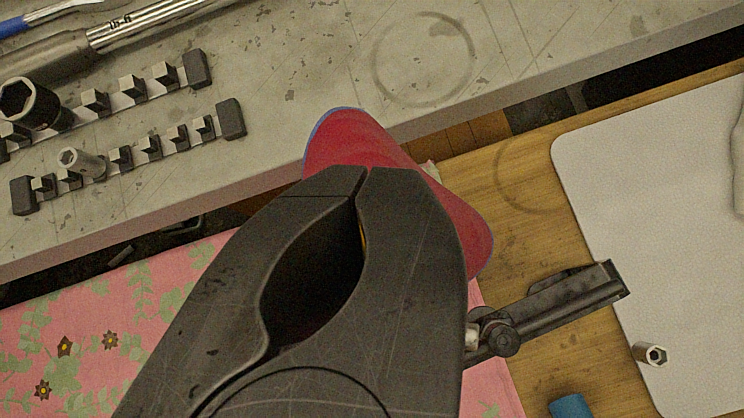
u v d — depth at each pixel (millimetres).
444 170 437
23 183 377
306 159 229
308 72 367
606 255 396
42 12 406
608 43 333
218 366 88
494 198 424
